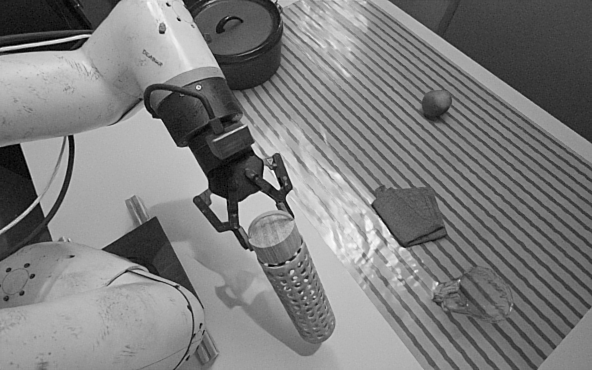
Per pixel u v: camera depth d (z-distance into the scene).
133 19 0.326
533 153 0.771
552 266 0.643
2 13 0.877
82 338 0.228
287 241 0.361
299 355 0.581
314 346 0.587
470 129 0.808
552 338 0.582
